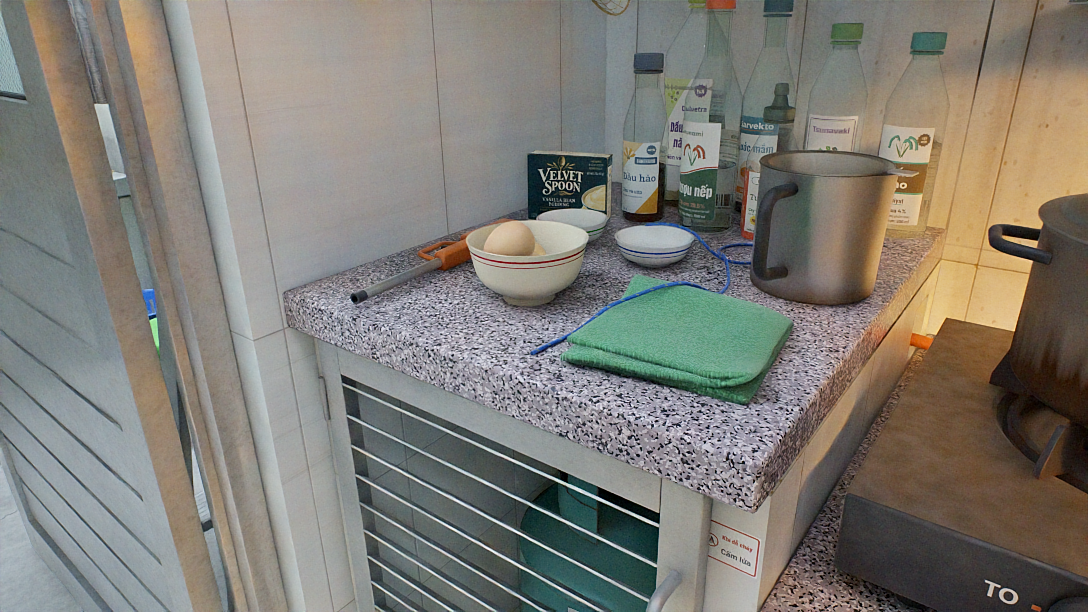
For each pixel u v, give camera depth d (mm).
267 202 696
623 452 505
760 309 598
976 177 852
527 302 677
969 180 858
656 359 534
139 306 737
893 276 734
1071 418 491
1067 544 443
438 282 744
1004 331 730
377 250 821
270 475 795
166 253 691
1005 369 616
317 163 731
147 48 617
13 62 713
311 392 790
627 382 537
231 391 756
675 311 617
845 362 571
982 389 622
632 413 495
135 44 608
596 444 519
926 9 829
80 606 1415
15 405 1249
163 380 775
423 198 861
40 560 1561
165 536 844
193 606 869
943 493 491
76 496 1155
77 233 704
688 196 870
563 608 913
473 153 914
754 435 467
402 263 803
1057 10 758
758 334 567
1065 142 789
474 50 875
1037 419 602
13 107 712
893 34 858
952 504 480
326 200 750
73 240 719
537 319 650
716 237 871
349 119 751
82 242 703
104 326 742
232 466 777
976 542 447
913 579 480
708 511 499
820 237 641
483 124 917
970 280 892
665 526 514
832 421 581
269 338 731
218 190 663
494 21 892
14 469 1466
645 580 897
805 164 723
